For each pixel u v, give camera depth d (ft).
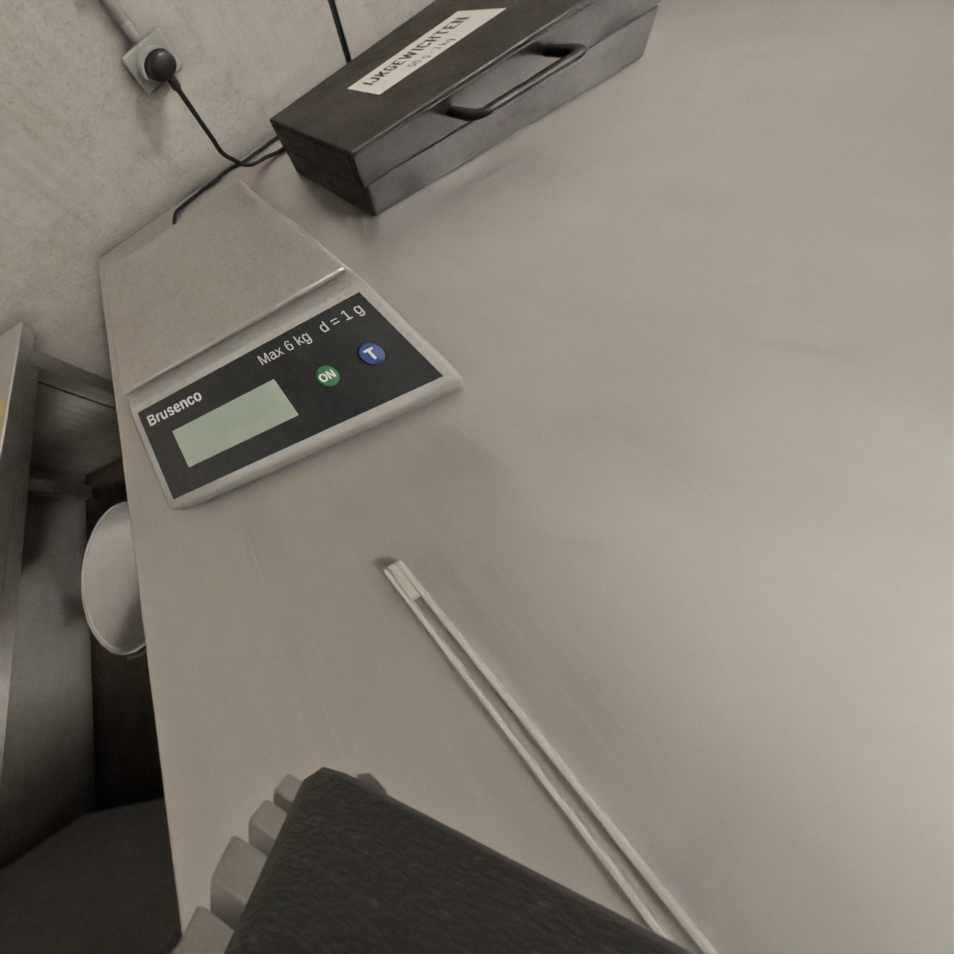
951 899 0.310
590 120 0.919
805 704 0.385
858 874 0.332
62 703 2.755
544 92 0.944
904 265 0.519
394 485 0.694
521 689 0.485
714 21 0.894
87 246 2.042
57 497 3.761
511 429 0.649
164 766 0.636
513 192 0.918
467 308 0.813
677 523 0.495
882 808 0.341
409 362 0.721
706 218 0.674
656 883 0.364
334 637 0.615
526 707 0.475
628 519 0.520
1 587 1.170
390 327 0.758
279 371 0.832
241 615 0.705
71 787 2.485
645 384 0.590
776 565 0.439
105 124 1.605
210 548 0.810
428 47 1.024
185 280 1.141
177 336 1.002
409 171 1.025
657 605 0.467
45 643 2.928
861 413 0.469
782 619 0.418
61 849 1.967
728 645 0.427
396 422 0.755
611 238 0.739
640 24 0.871
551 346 0.688
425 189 1.079
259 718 0.606
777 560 0.441
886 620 0.388
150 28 1.397
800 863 0.346
